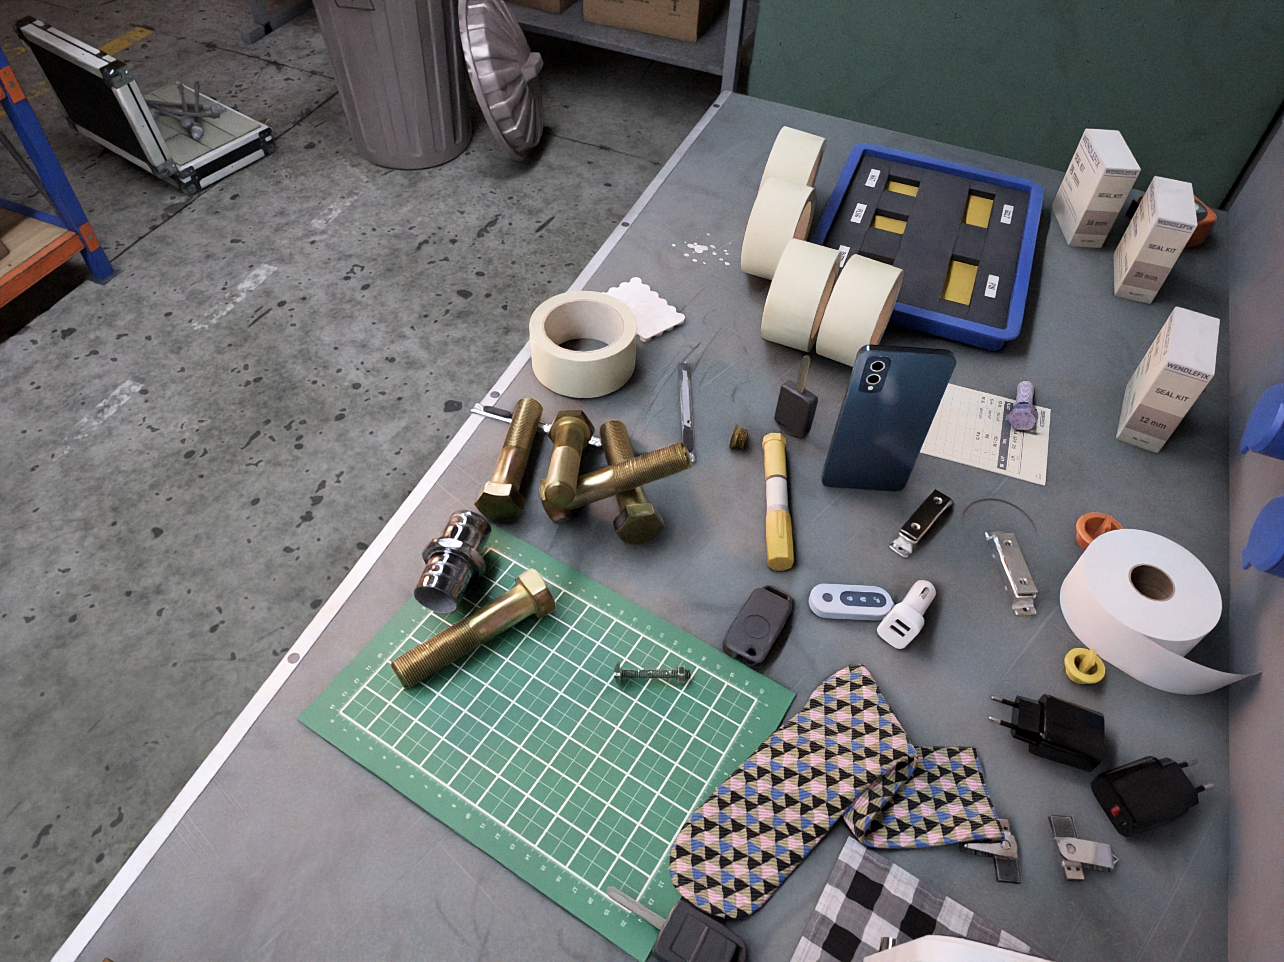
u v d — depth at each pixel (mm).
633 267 1016
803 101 1357
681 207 1095
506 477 773
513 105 2530
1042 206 1125
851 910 586
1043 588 755
